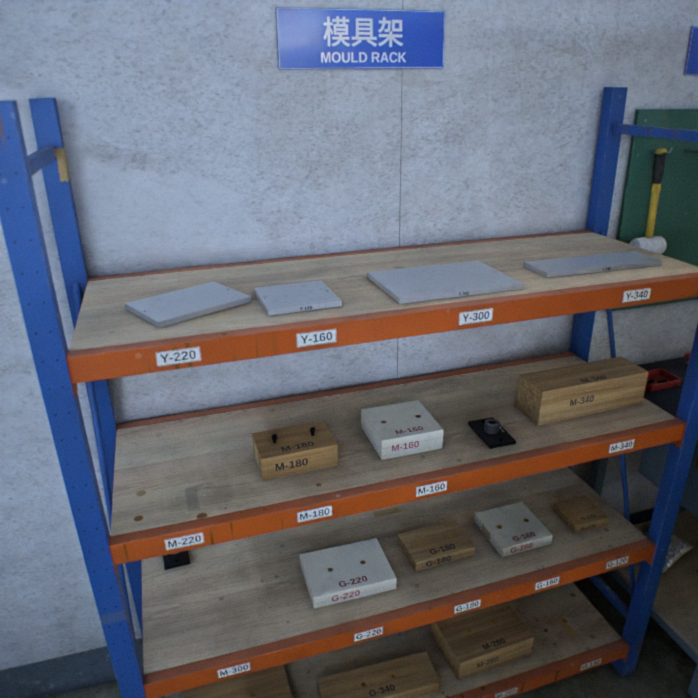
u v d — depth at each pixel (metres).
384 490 1.314
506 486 1.970
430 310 1.178
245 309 1.200
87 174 1.356
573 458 1.458
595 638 1.896
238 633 1.449
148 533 1.191
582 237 1.720
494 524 1.750
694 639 1.830
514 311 1.239
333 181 1.535
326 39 1.396
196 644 1.420
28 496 1.604
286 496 1.296
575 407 1.563
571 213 1.789
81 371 1.013
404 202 1.616
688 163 1.832
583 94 1.654
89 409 1.566
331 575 1.570
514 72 1.570
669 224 1.899
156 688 1.333
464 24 1.484
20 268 0.919
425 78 1.506
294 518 1.268
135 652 1.281
